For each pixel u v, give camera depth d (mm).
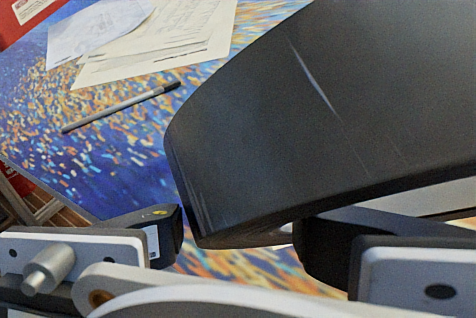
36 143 454
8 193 1035
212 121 94
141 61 464
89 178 350
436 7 58
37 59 681
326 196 67
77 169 371
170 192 286
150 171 314
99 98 453
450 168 56
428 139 56
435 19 57
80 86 504
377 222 79
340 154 66
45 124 478
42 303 81
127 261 72
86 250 77
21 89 613
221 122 91
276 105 77
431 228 71
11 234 93
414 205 118
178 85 385
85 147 392
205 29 437
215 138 93
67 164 386
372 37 63
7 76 701
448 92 55
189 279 51
